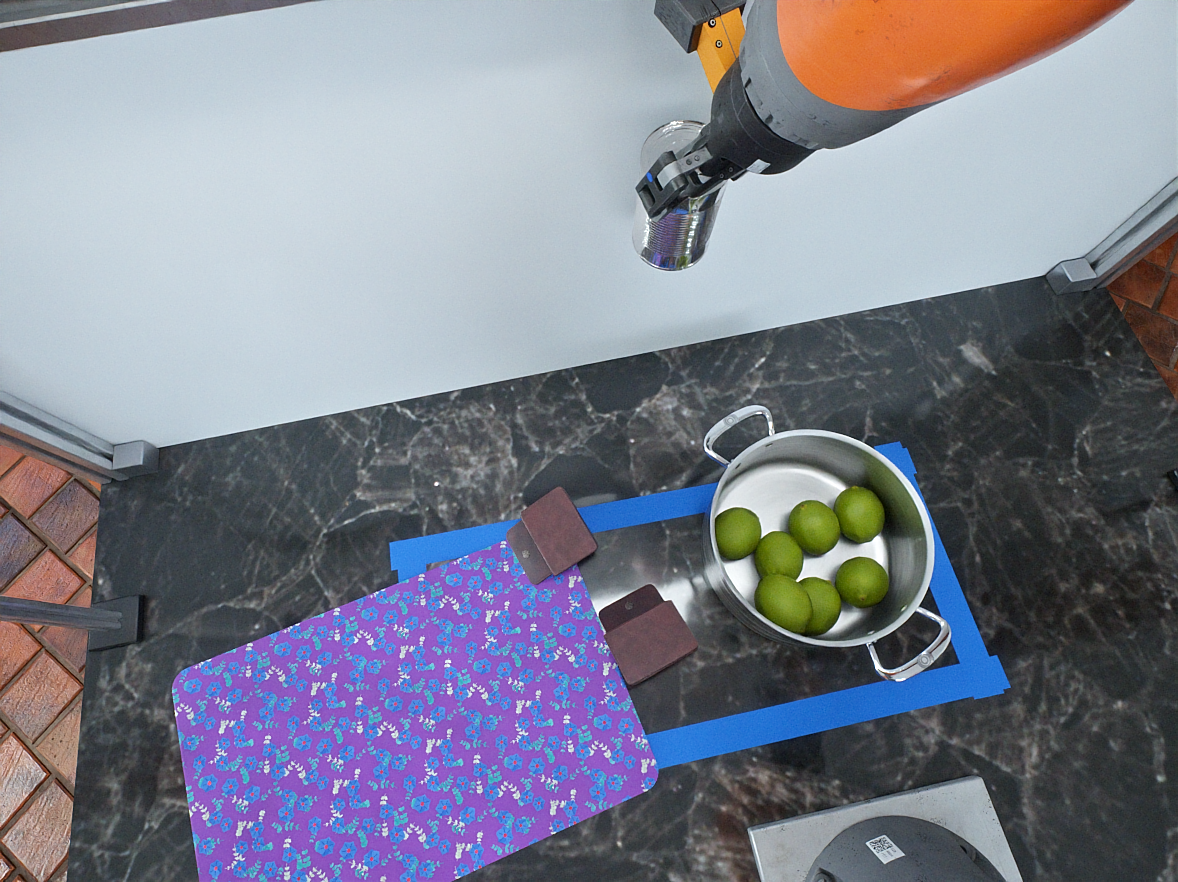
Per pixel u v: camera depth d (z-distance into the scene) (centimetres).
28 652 150.9
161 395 77.0
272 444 88.8
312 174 51.5
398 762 73.1
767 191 64.9
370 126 48.5
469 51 44.6
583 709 74.6
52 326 61.8
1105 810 69.5
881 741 72.7
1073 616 77.1
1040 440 85.7
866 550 80.6
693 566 80.7
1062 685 74.3
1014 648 76.0
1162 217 80.4
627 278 74.1
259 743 74.3
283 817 71.3
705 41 39.7
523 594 79.8
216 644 78.9
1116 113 64.7
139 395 76.0
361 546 83.0
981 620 77.3
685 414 88.7
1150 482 83.1
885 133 60.5
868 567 73.8
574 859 69.2
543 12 43.1
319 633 78.8
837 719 73.6
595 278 72.8
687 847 69.3
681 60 48.7
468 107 48.7
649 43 46.8
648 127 54.1
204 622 79.9
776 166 39.2
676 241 55.3
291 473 87.1
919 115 59.3
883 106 28.3
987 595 78.3
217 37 40.3
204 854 70.2
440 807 71.3
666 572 80.6
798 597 69.8
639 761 72.4
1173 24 55.3
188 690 76.7
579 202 60.8
